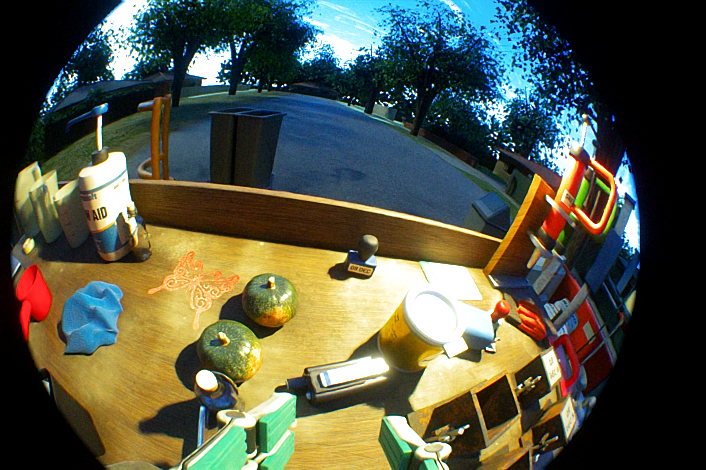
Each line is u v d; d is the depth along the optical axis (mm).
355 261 371
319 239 417
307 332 280
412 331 221
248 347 197
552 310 744
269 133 1707
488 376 248
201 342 187
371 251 353
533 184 327
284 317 255
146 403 131
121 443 63
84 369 102
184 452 105
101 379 113
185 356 203
